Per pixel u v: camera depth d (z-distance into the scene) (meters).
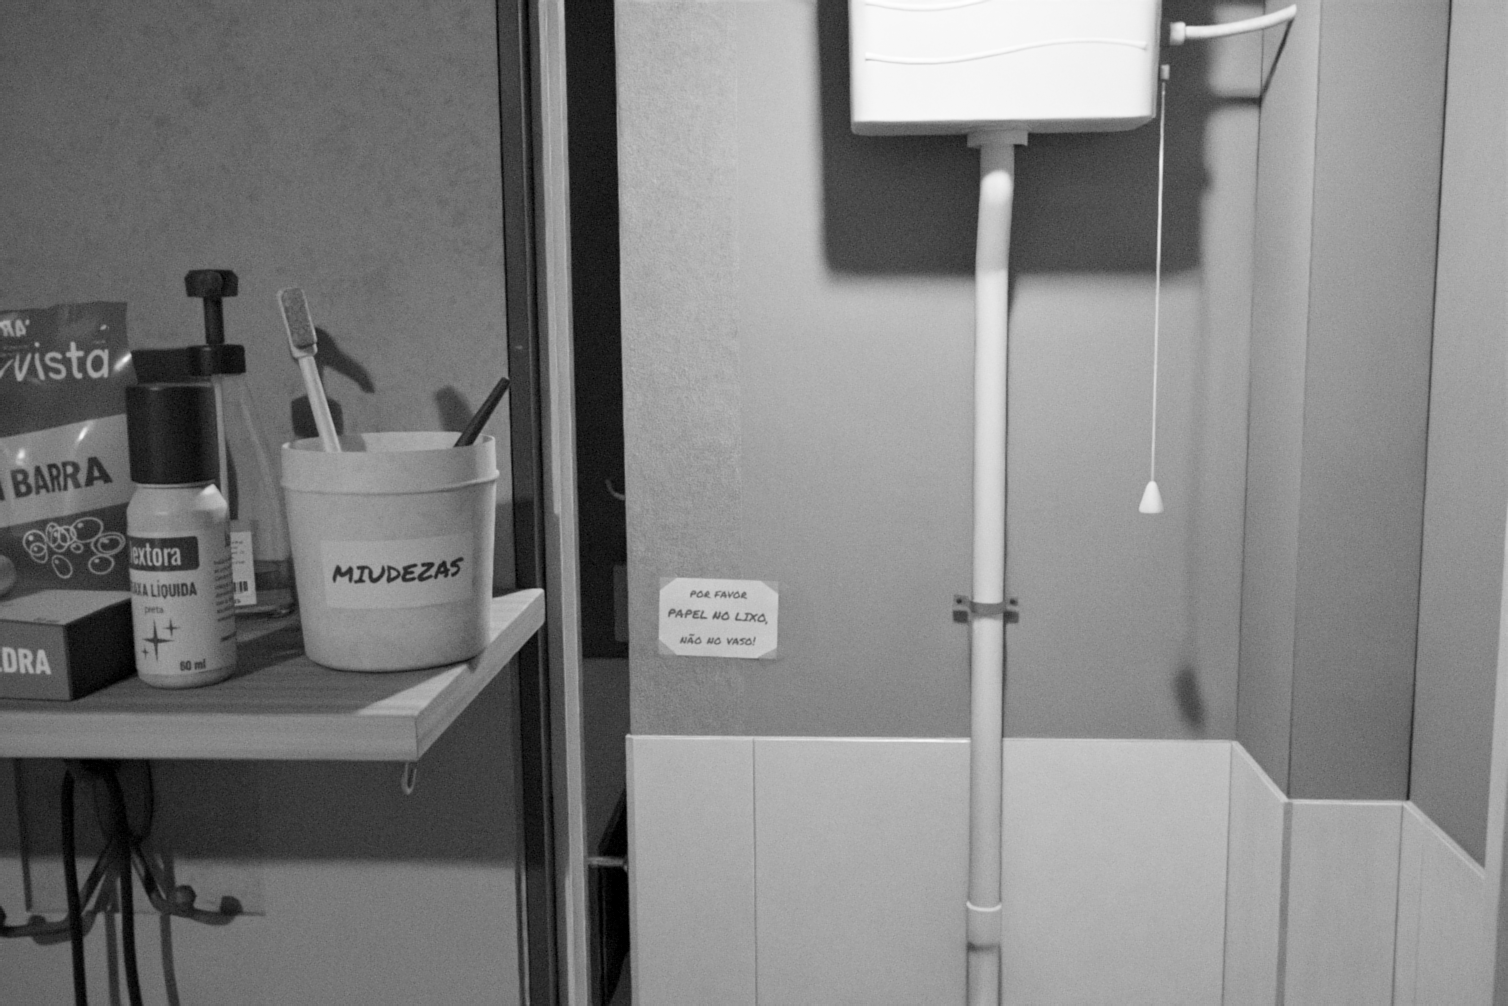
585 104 2.182
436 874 0.849
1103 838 1.865
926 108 1.615
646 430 1.836
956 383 1.804
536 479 0.828
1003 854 1.877
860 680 1.865
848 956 1.909
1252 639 1.773
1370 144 1.528
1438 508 1.539
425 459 0.628
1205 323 1.777
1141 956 1.884
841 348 1.807
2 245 0.820
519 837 0.850
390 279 0.808
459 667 0.652
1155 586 1.825
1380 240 1.541
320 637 0.646
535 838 0.850
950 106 1.613
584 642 2.299
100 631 0.621
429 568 0.637
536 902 0.855
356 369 0.816
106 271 0.818
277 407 0.822
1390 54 1.514
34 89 0.807
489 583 0.673
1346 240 1.543
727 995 1.927
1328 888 1.636
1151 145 1.751
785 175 1.783
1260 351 1.741
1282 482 1.650
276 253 0.810
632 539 1.856
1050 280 1.781
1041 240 1.775
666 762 1.888
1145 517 1.814
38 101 0.807
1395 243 1.540
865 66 1.614
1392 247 1.541
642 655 1.877
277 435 0.824
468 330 0.809
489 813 0.842
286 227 0.808
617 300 2.221
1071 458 1.809
